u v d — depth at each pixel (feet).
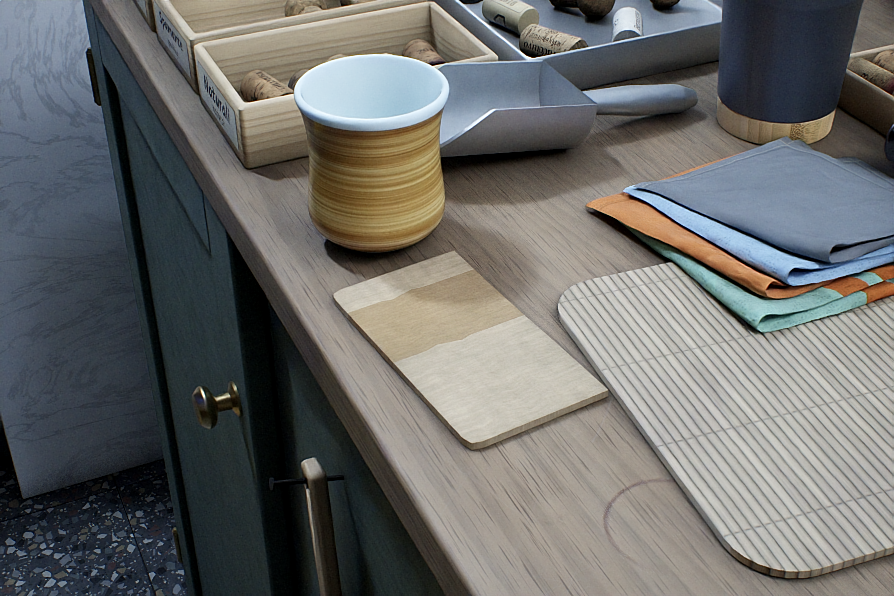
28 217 5.290
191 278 3.316
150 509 5.971
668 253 2.246
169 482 4.752
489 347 2.051
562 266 2.265
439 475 1.830
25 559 5.720
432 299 2.161
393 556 2.297
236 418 3.052
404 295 2.171
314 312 2.157
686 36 2.877
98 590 5.569
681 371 1.996
